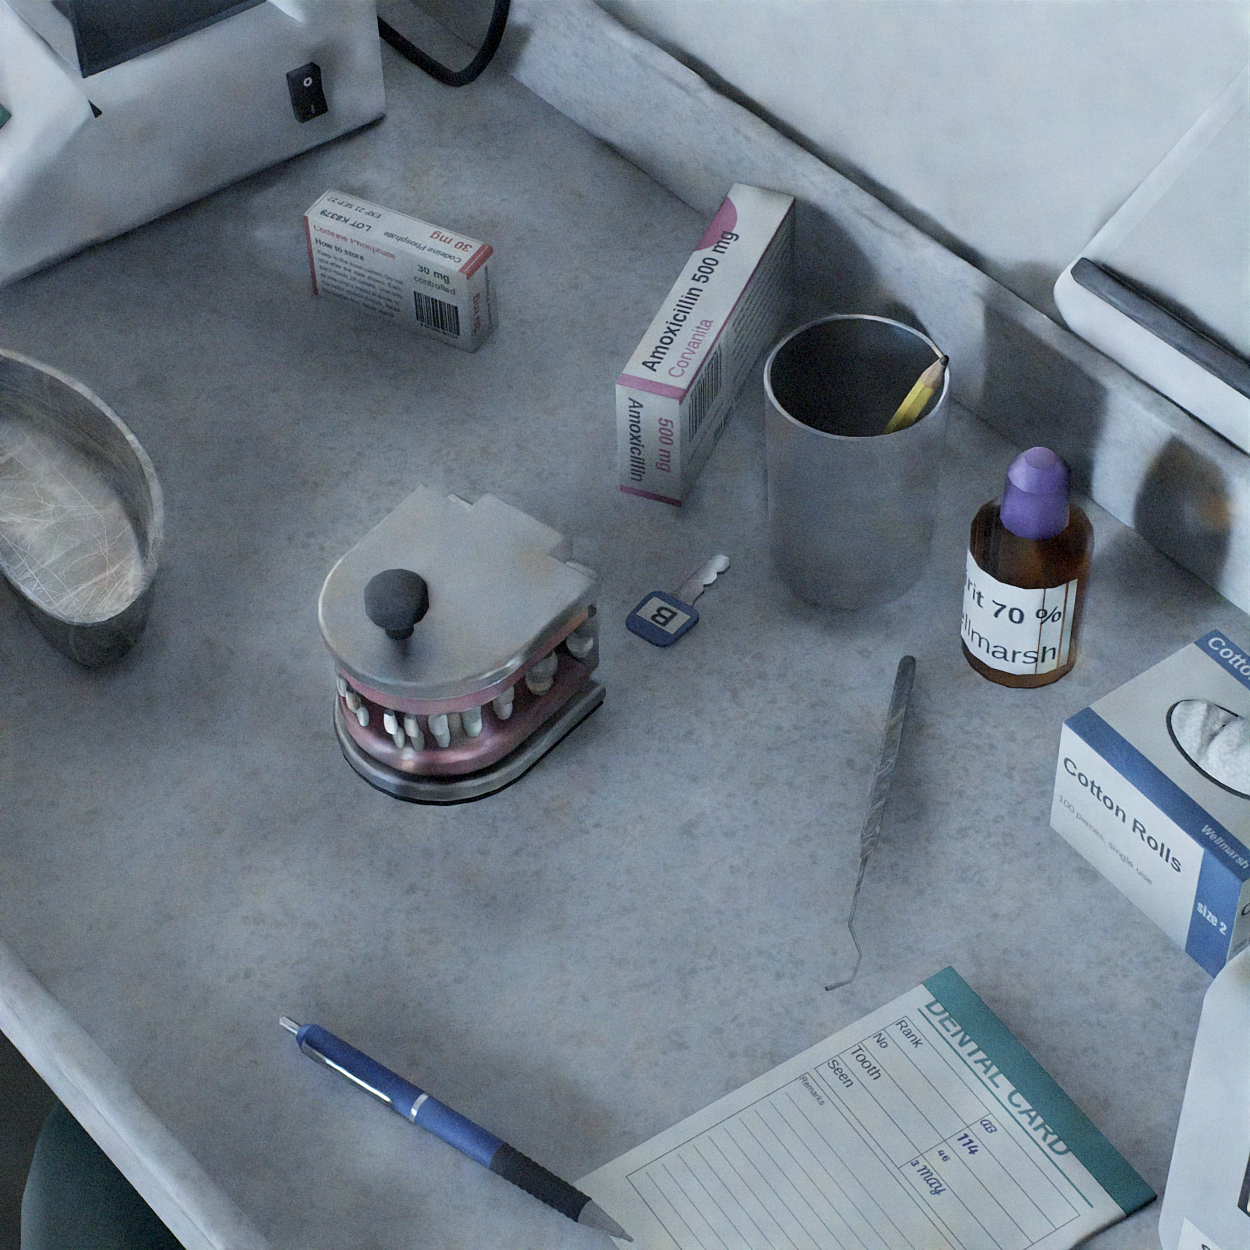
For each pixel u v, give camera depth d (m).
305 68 1.226
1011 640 1.038
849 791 1.027
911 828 1.015
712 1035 0.959
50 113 1.176
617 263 1.222
